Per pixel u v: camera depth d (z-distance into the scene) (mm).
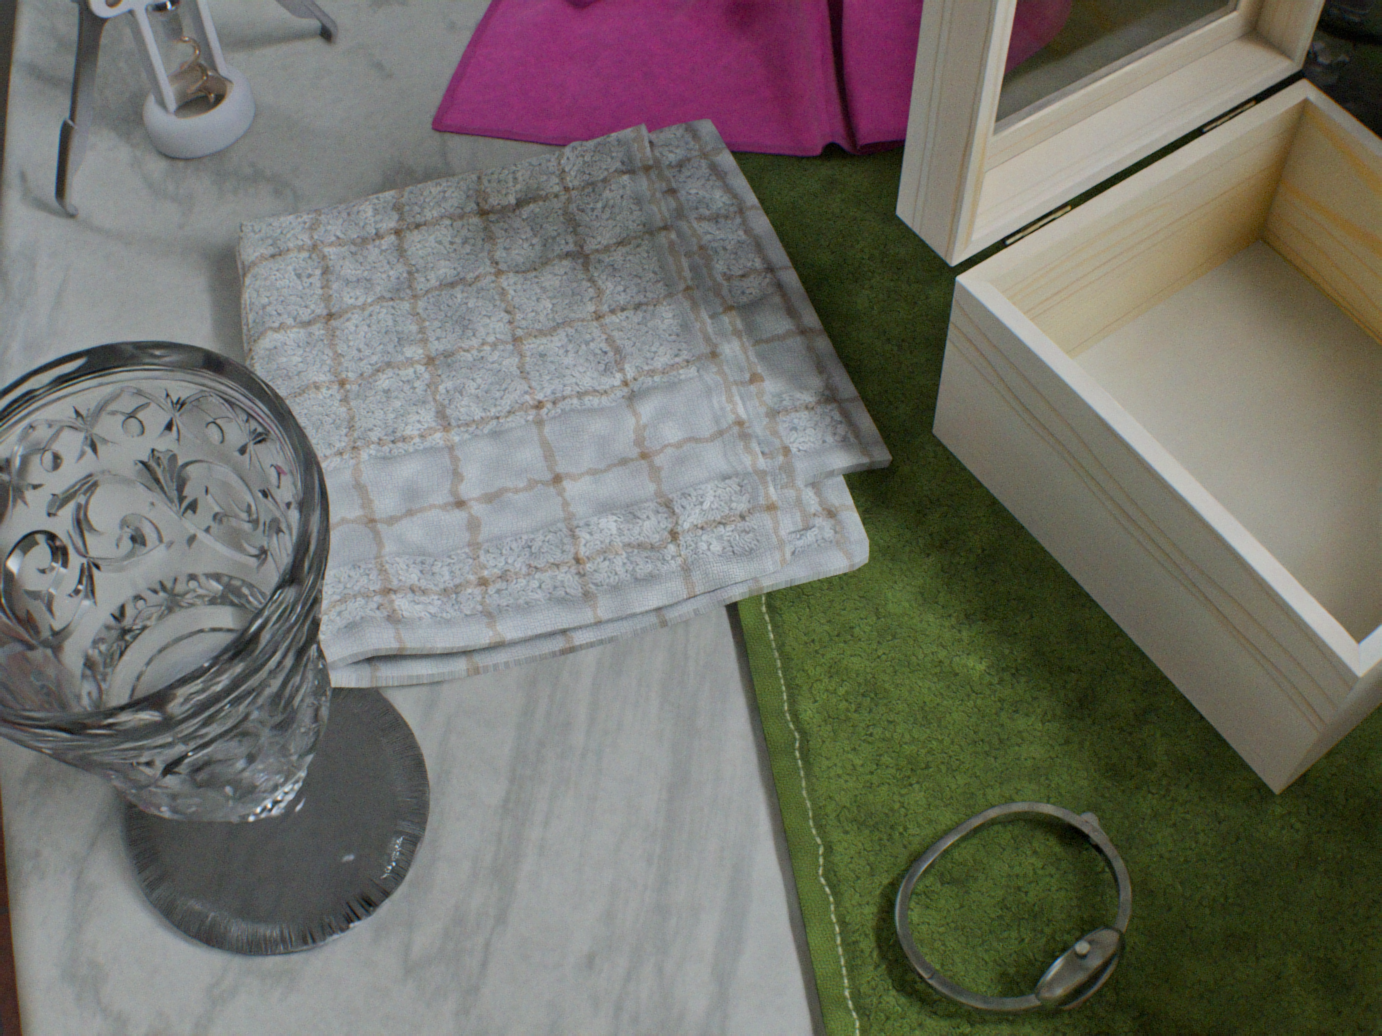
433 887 419
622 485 464
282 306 503
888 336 506
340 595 440
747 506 456
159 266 540
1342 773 421
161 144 562
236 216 551
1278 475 470
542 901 416
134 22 520
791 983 402
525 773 436
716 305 498
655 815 428
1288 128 472
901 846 416
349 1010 400
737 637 456
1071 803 421
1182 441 478
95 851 425
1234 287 510
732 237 519
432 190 522
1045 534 458
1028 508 459
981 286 424
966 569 460
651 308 496
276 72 592
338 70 590
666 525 456
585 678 451
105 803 433
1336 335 499
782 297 506
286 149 568
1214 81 455
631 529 457
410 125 571
